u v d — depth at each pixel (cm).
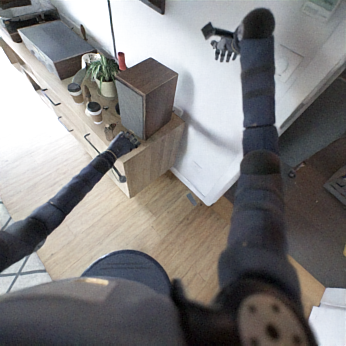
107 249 124.1
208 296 118.8
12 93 179.7
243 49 39.5
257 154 40.6
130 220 135.8
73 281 25.4
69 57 102.7
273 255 22.7
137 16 89.6
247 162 41.2
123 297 22.8
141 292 27.5
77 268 116.3
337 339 95.3
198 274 124.4
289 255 139.3
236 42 42.7
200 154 118.6
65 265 116.2
